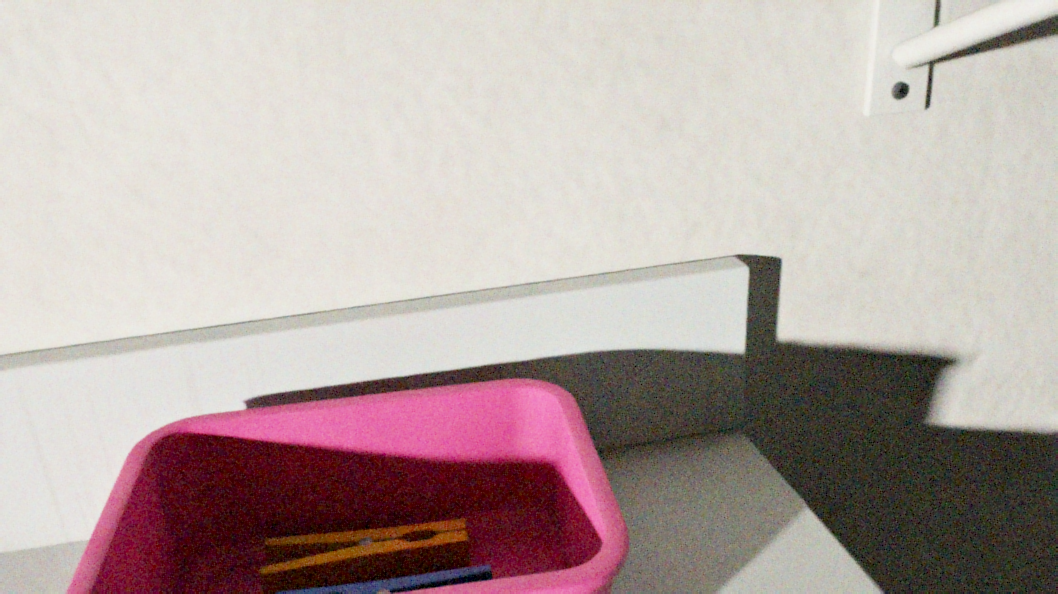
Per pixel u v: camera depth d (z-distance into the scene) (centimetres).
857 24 37.6
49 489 35.6
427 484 35.3
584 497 29.0
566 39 35.2
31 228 33.5
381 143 35.2
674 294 38.5
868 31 37.8
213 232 35.1
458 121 35.5
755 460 39.6
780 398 44.0
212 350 34.9
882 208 41.2
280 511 34.8
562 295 37.4
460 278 38.0
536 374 38.5
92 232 34.1
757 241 40.4
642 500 37.4
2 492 35.2
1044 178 42.6
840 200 40.6
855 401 45.1
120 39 31.8
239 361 35.4
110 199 33.8
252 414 33.6
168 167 33.8
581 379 39.1
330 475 34.6
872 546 49.1
